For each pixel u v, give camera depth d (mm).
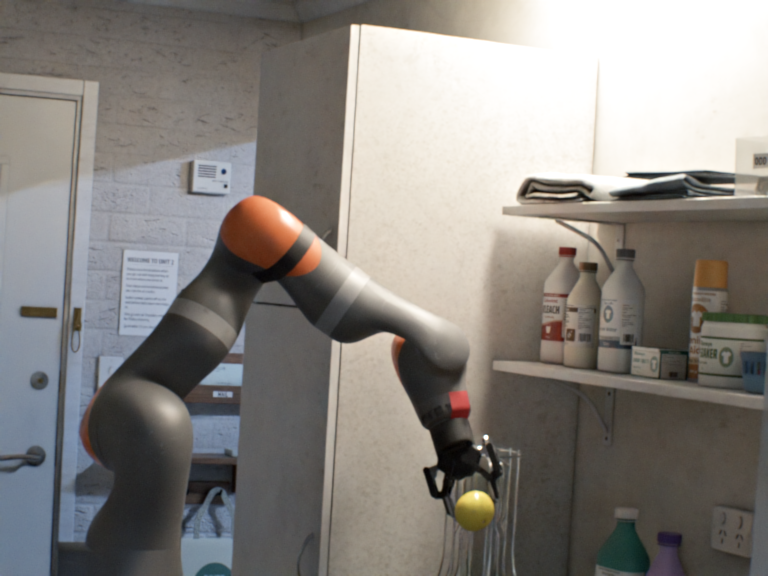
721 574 2892
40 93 4649
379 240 3178
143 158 4784
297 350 3308
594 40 3400
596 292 3108
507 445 3307
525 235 3312
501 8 3790
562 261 3238
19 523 4657
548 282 3237
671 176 2779
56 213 4683
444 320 2960
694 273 3028
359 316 2943
